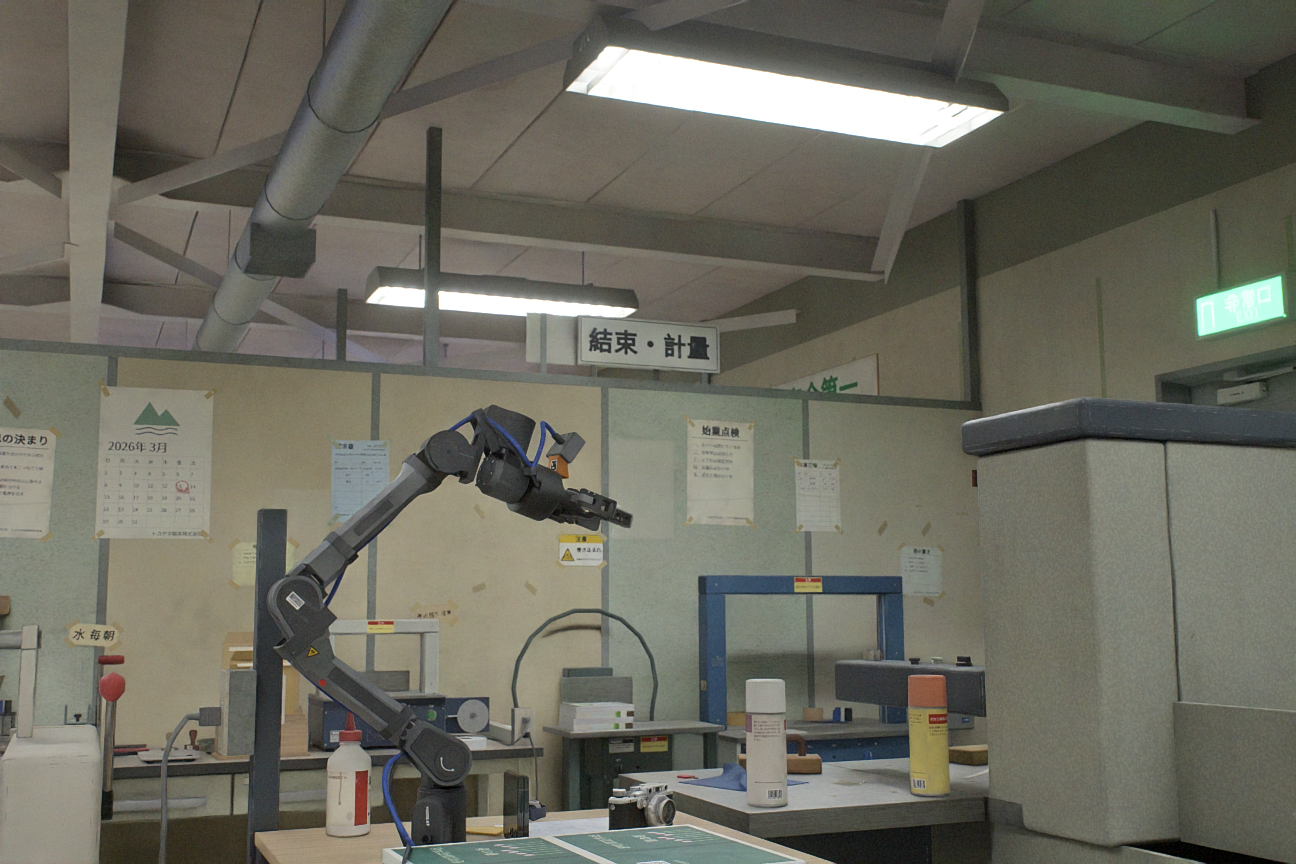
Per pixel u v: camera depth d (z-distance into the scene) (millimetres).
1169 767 2060
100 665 4085
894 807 2196
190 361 4676
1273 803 1896
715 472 5411
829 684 5497
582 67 3731
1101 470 2080
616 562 5200
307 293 7824
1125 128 5192
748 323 7529
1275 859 1888
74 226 5727
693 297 7977
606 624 5151
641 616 5213
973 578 5836
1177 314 4922
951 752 2753
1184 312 4891
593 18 3764
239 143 5305
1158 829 2037
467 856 1586
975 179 5802
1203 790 2014
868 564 5639
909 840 2302
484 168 5622
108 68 4062
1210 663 2117
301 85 4723
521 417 1830
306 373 4827
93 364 4552
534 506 1837
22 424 4443
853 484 5659
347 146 3819
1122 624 2059
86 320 7579
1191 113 4515
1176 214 4949
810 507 5561
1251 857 2497
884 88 3881
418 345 9381
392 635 4831
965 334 6013
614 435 5263
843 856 2249
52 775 1588
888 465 5738
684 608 5288
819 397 5647
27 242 6711
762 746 2166
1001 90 4305
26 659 1813
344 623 4423
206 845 4503
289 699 4217
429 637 4526
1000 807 2231
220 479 4666
